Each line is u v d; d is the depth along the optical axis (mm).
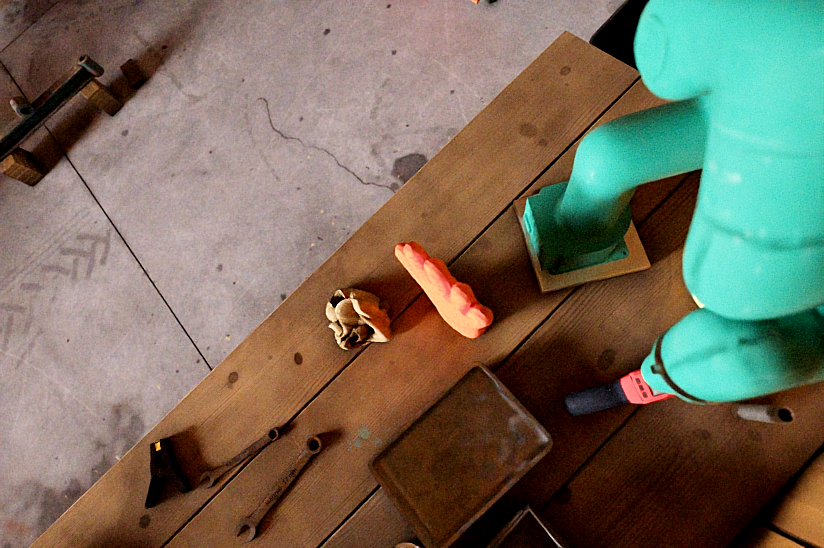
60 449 1800
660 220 691
